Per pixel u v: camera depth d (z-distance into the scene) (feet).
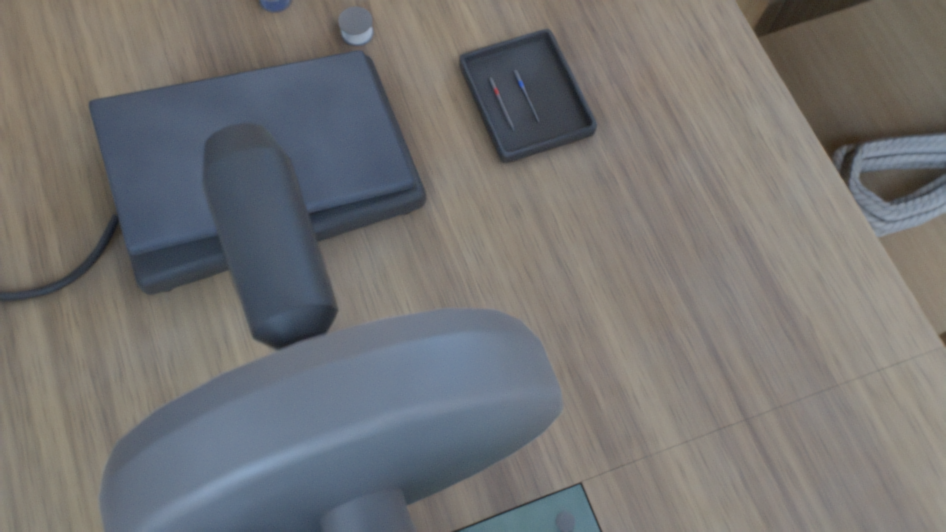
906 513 1.529
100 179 1.734
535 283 1.670
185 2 1.893
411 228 1.708
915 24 4.237
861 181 3.924
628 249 1.700
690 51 1.872
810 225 1.726
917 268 3.775
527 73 1.833
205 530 0.747
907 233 3.834
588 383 1.600
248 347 1.613
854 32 4.216
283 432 0.675
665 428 1.573
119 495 0.734
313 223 1.629
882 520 1.524
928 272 3.769
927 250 3.806
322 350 0.702
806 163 1.777
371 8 1.897
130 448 0.734
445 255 1.688
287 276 0.732
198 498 0.683
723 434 1.571
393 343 0.709
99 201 1.716
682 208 1.735
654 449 1.559
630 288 1.670
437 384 0.708
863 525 1.520
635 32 1.887
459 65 1.836
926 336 1.647
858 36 4.208
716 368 1.616
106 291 1.648
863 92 4.094
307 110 1.655
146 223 1.509
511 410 0.780
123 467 0.732
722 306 1.661
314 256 0.756
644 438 1.566
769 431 1.575
